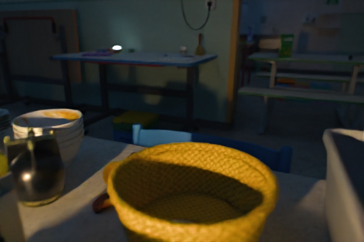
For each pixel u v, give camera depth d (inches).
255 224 12.50
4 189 12.50
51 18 106.41
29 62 118.35
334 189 14.17
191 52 100.49
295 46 236.67
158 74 108.43
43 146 18.45
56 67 113.13
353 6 212.78
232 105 101.49
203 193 19.55
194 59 79.56
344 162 17.14
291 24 232.92
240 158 17.81
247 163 17.43
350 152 16.91
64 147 21.89
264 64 237.21
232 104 101.25
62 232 16.14
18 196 17.60
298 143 92.59
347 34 219.61
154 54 94.34
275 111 128.13
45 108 132.17
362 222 8.73
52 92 133.92
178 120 110.52
